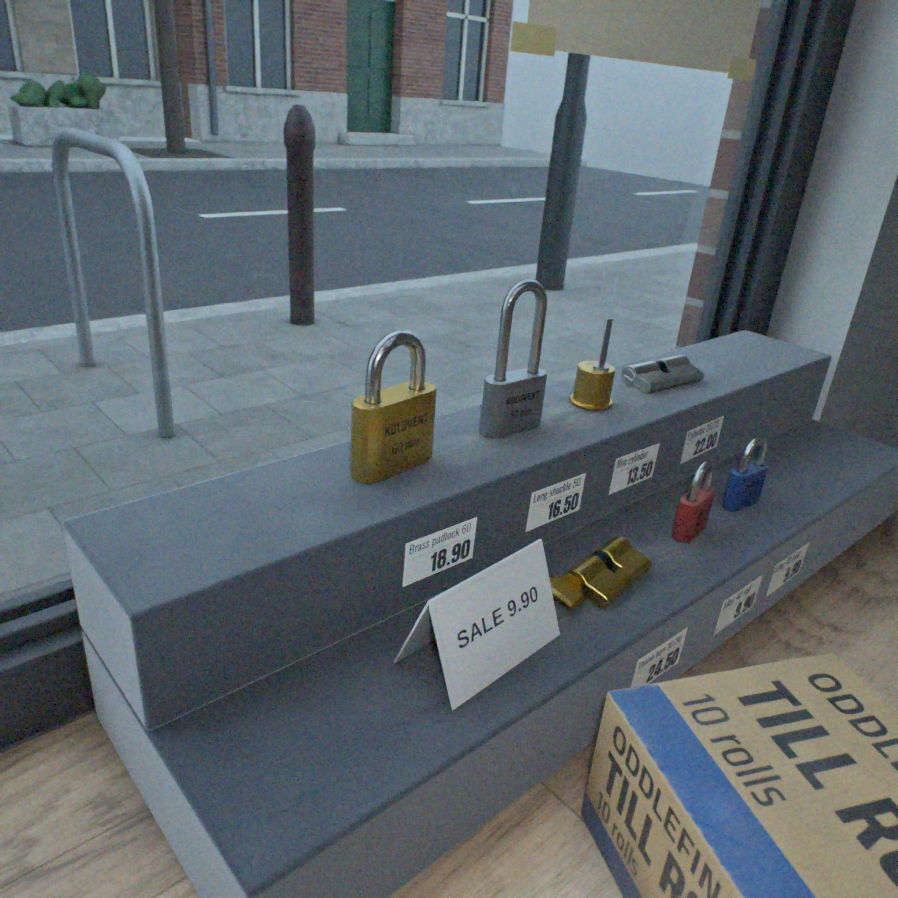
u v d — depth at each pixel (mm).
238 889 297
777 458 687
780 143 759
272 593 373
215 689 372
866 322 837
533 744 404
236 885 298
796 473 662
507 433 518
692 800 319
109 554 363
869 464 690
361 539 400
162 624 336
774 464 675
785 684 388
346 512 414
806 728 361
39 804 395
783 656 545
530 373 518
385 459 442
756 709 370
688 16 611
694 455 629
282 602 379
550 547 525
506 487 469
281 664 396
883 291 835
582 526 552
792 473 661
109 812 394
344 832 317
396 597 438
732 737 353
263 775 339
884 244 785
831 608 602
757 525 574
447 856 385
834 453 707
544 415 559
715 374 672
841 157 772
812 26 714
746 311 832
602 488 549
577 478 520
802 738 355
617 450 543
